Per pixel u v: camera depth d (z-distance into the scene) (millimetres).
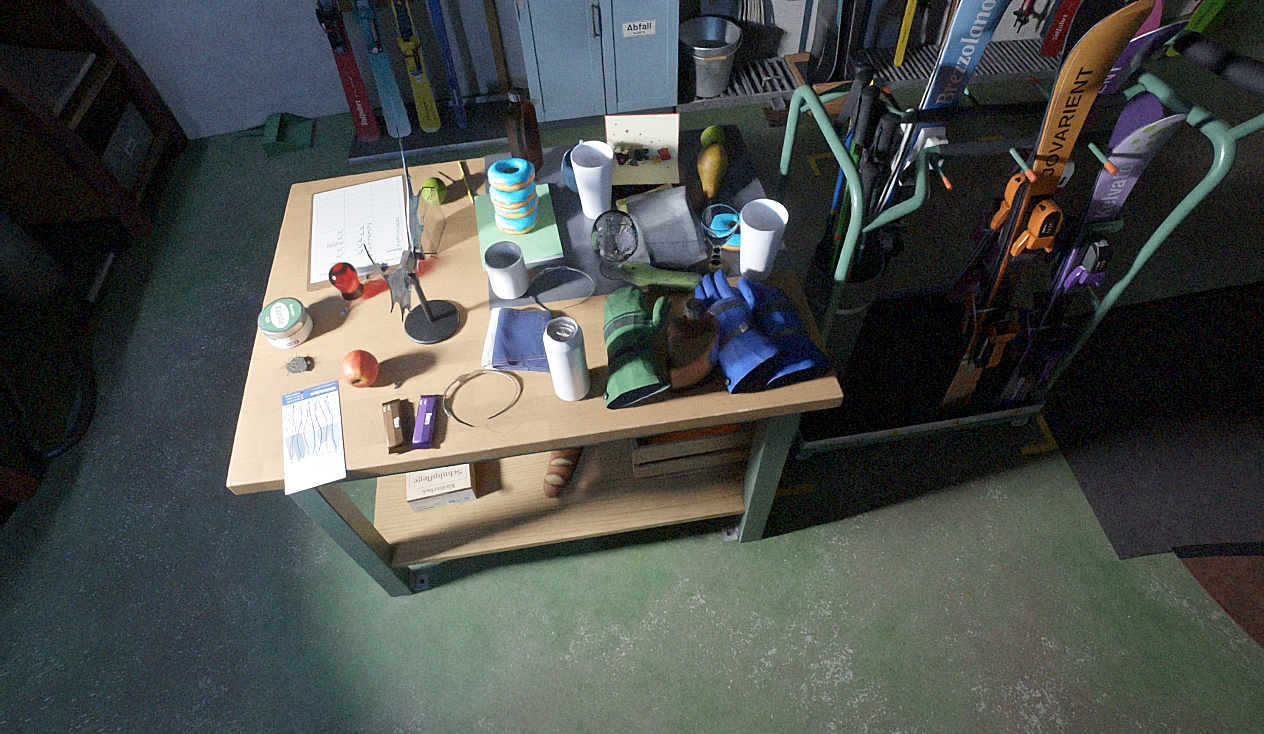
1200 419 2000
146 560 1856
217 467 2029
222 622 1749
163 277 2523
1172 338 2182
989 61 3110
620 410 1211
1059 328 1591
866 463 1967
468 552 1654
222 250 2593
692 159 1613
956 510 1871
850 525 1859
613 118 1541
